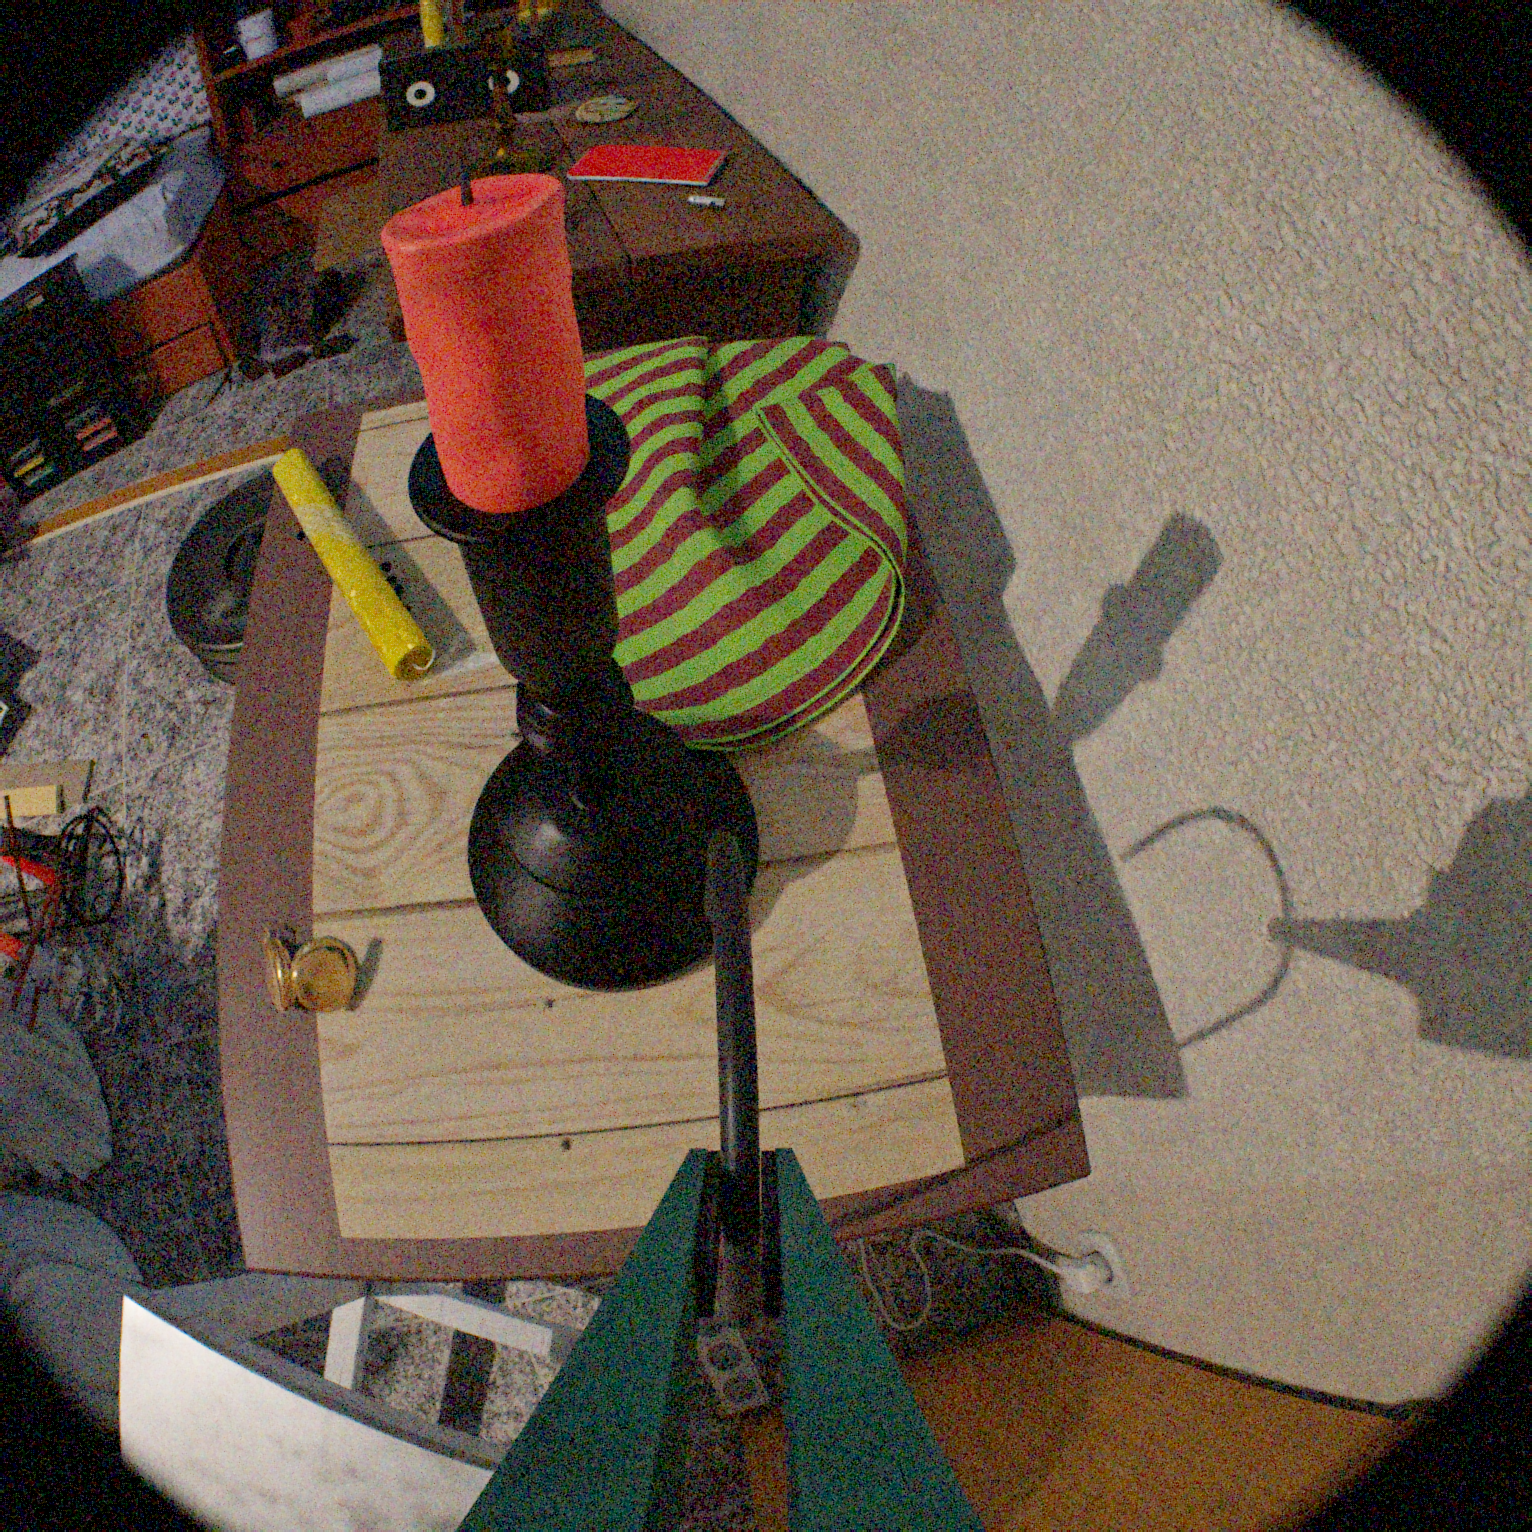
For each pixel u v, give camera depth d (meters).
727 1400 0.833
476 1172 0.324
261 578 0.443
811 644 0.437
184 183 1.230
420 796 0.393
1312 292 0.215
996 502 0.566
